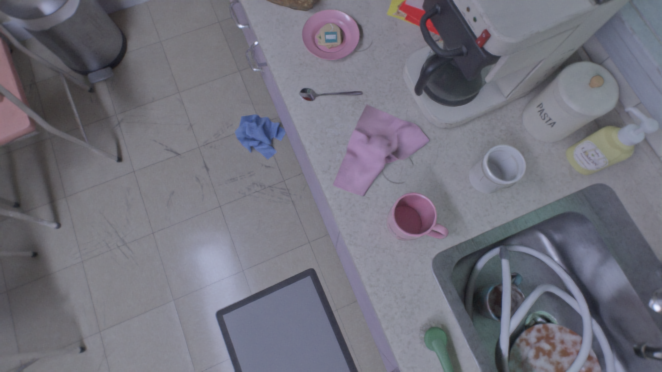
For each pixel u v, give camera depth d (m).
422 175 0.793
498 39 0.526
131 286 1.598
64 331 1.548
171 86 1.844
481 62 0.576
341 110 0.829
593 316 0.864
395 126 0.820
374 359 1.539
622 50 0.723
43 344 1.535
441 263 0.744
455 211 0.774
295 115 0.825
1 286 1.590
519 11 0.532
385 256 0.748
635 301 0.744
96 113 1.800
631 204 0.784
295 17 0.890
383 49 0.871
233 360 1.526
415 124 0.811
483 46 0.558
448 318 0.720
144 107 1.813
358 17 0.893
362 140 0.786
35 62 1.865
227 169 1.739
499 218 0.772
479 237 0.758
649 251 0.757
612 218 0.773
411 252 0.751
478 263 0.888
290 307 1.579
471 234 0.763
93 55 1.737
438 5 0.611
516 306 0.828
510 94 0.780
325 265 1.633
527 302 0.780
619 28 0.688
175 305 1.581
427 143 0.812
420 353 0.703
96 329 1.552
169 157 1.749
